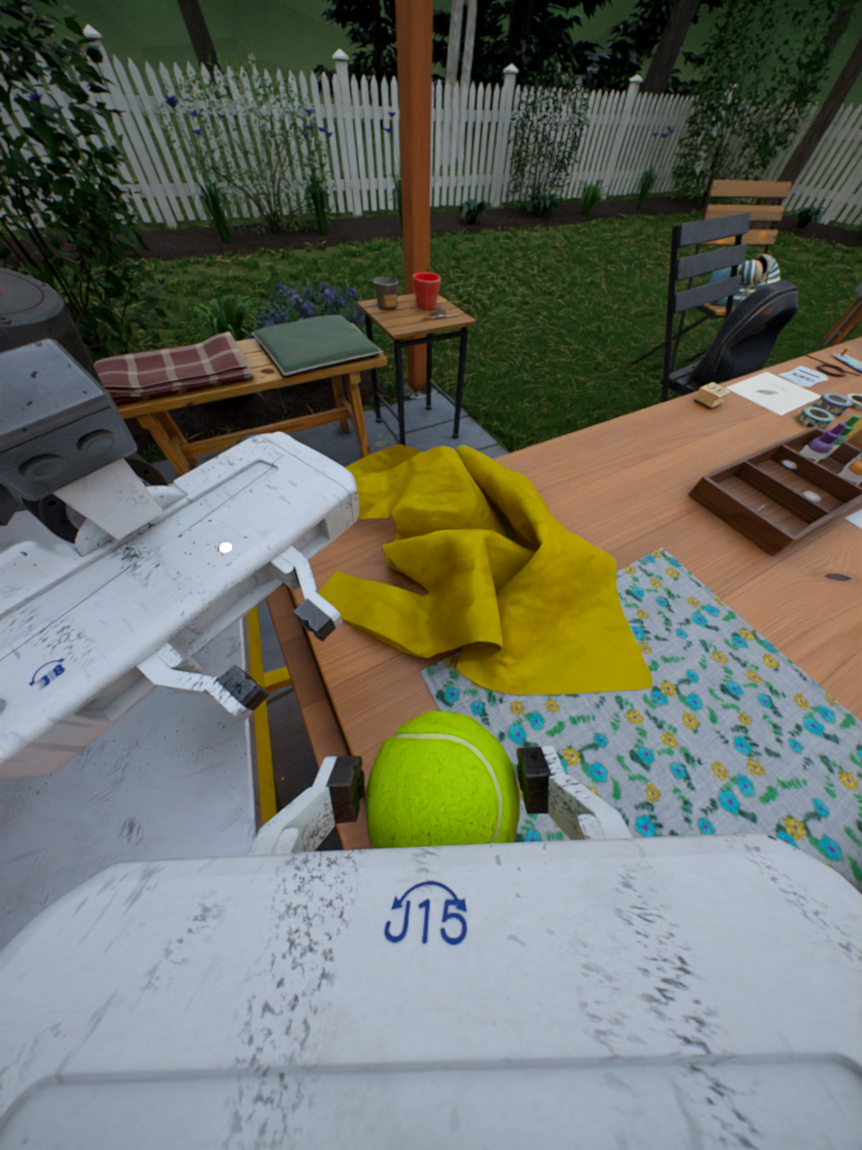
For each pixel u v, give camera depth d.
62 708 0.135
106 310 1.644
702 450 0.550
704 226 1.136
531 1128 0.056
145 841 0.225
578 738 0.297
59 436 0.117
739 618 0.373
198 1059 0.063
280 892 0.088
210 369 1.144
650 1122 0.056
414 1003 0.068
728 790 0.279
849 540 0.447
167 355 1.188
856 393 0.677
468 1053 0.062
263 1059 0.063
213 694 0.151
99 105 1.301
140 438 1.646
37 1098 0.062
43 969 0.077
